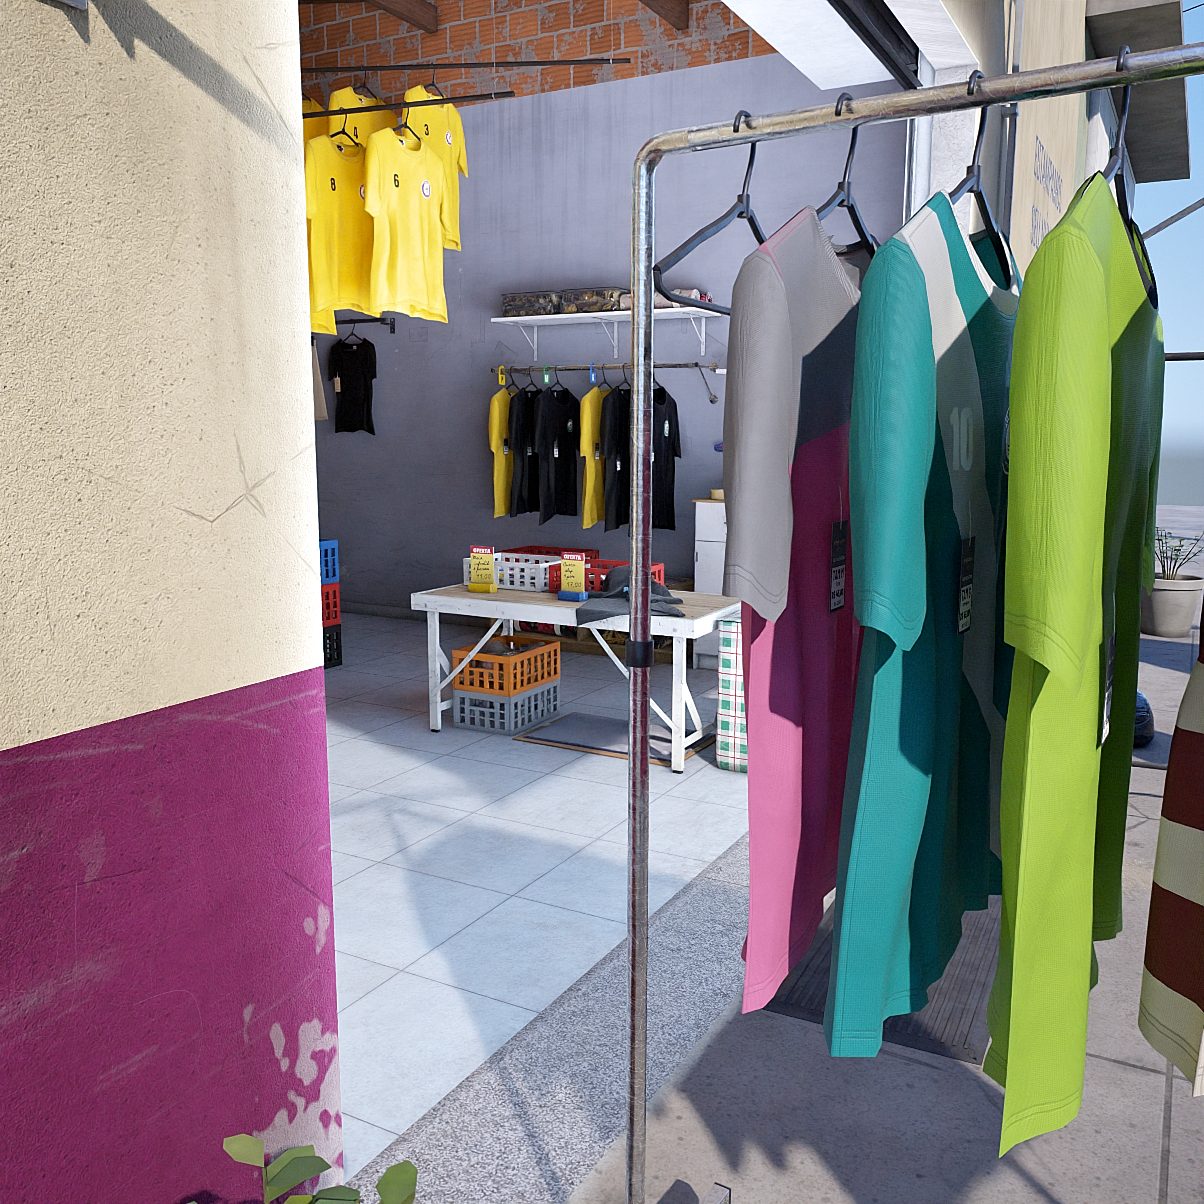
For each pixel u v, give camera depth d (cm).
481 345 632.2
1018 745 82.3
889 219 511.8
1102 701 83.1
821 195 525.6
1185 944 82.2
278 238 105.7
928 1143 183.3
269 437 106.7
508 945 253.5
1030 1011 85.0
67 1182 93.2
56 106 84.7
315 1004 119.0
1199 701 81.5
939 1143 183.3
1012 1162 178.6
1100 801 106.3
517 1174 175.0
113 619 92.8
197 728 101.7
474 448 644.7
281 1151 116.1
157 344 94.5
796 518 98.3
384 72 638.7
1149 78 89.3
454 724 437.9
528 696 434.7
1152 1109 192.7
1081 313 73.5
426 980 237.3
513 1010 225.2
